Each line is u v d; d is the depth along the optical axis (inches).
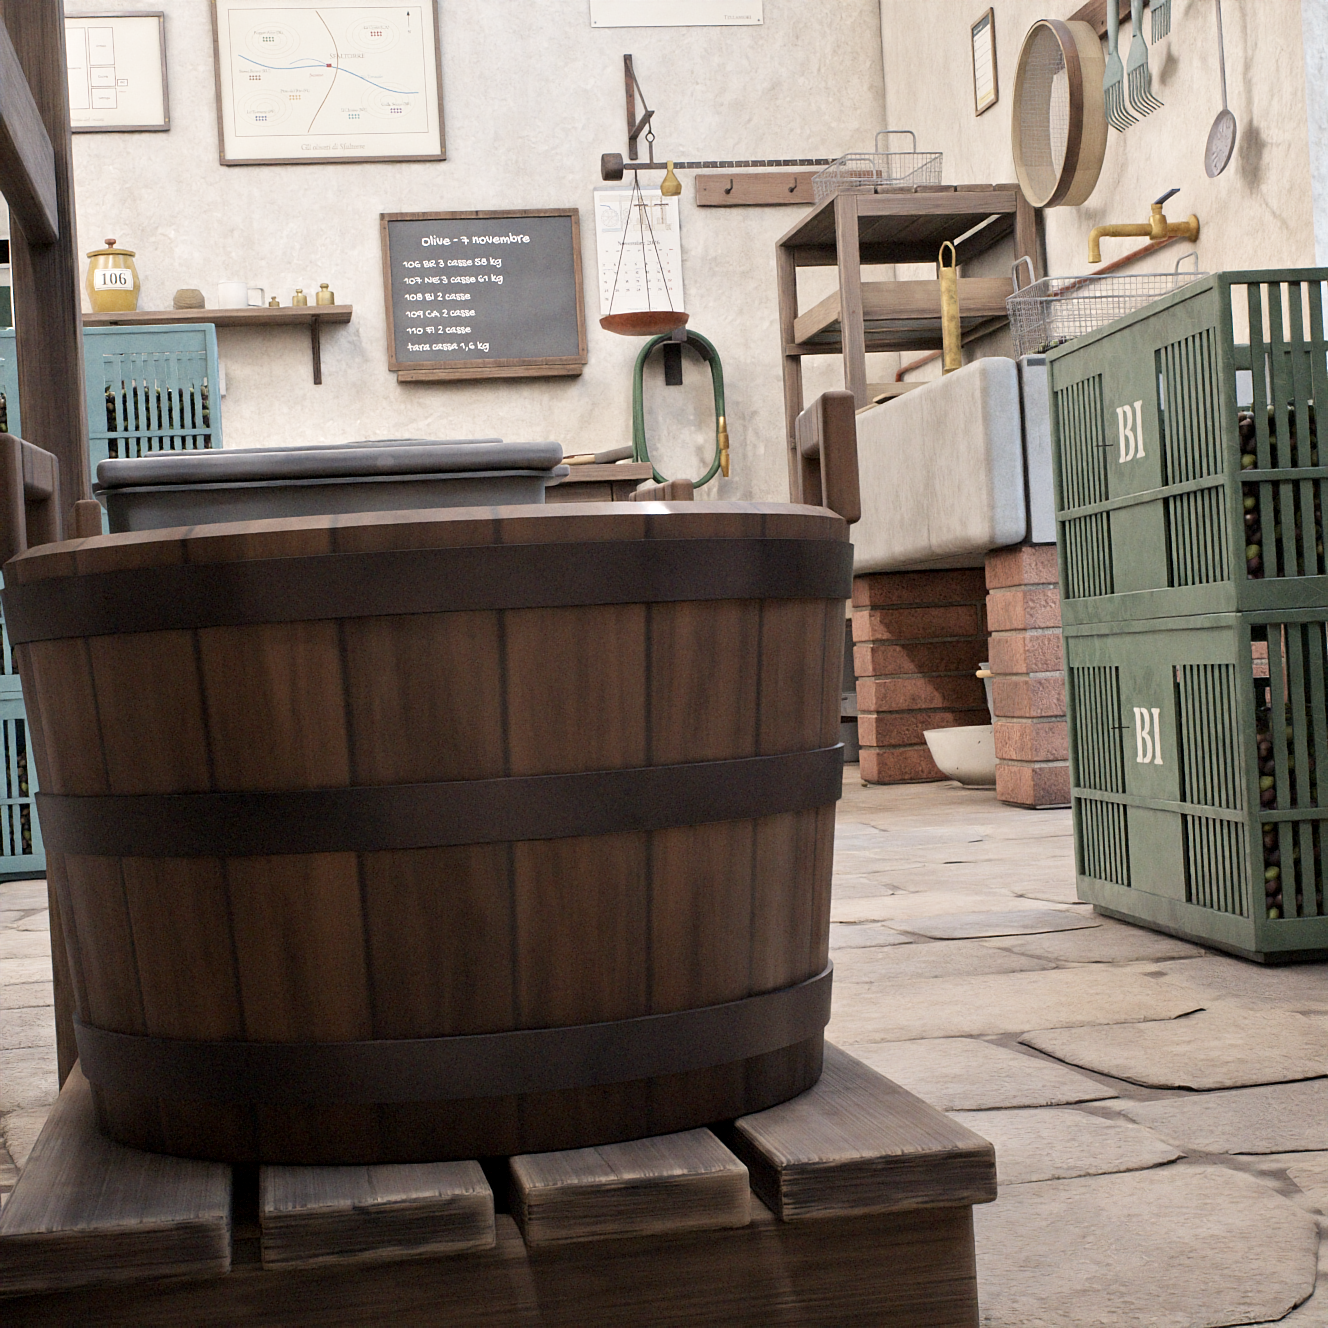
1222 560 84.91
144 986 40.52
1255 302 83.38
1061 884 115.90
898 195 222.74
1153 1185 51.18
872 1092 42.98
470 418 269.61
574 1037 39.08
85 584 39.75
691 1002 40.24
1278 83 173.28
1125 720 96.11
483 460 73.60
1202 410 85.72
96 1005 41.95
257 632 38.33
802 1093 43.28
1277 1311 41.44
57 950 68.38
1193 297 85.85
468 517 38.00
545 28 271.31
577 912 39.02
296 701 38.31
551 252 270.74
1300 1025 70.63
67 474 68.53
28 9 68.46
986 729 207.58
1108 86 199.22
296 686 38.28
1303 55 169.04
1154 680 92.37
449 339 268.83
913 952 93.45
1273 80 174.07
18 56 68.41
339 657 38.17
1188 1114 58.84
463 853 38.47
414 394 268.63
